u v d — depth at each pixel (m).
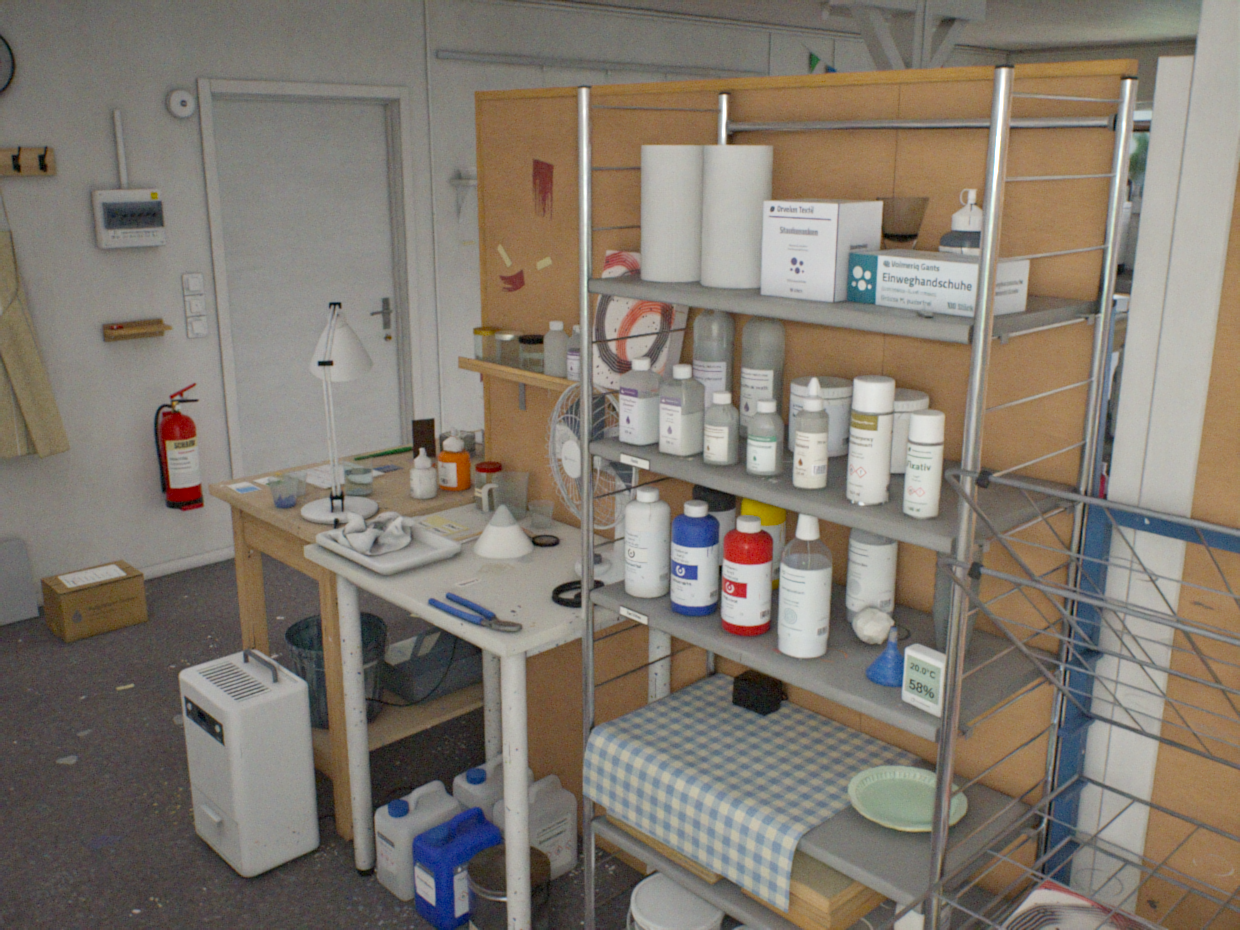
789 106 2.198
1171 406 1.782
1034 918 1.690
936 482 1.727
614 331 2.543
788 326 2.295
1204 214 1.697
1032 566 2.006
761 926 2.086
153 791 3.333
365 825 2.907
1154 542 1.839
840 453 2.085
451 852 2.704
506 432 3.029
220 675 2.975
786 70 7.175
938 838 1.761
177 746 3.582
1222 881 1.863
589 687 2.326
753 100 2.256
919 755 2.254
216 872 2.963
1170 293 1.752
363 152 5.361
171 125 4.658
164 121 4.636
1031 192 1.885
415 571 2.576
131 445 4.796
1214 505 1.766
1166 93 1.708
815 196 2.192
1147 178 1.750
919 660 1.777
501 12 5.644
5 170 4.258
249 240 5.061
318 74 5.051
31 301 4.423
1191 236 1.716
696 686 2.531
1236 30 1.623
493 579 2.530
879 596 2.071
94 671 4.089
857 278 1.795
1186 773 1.874
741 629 2.053
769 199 1.969
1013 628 2.054
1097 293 1.809
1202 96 1.670
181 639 4.356
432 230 5.612
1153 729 1.897
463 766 3.473
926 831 2.000
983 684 1.876
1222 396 1.729
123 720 3.743
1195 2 5.876
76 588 4.309
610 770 2.289
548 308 2.816
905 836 1.985
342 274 5.407
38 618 4.544
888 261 1.744
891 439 1.793
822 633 1.962
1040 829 2.040
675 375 2.070
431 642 3.629
